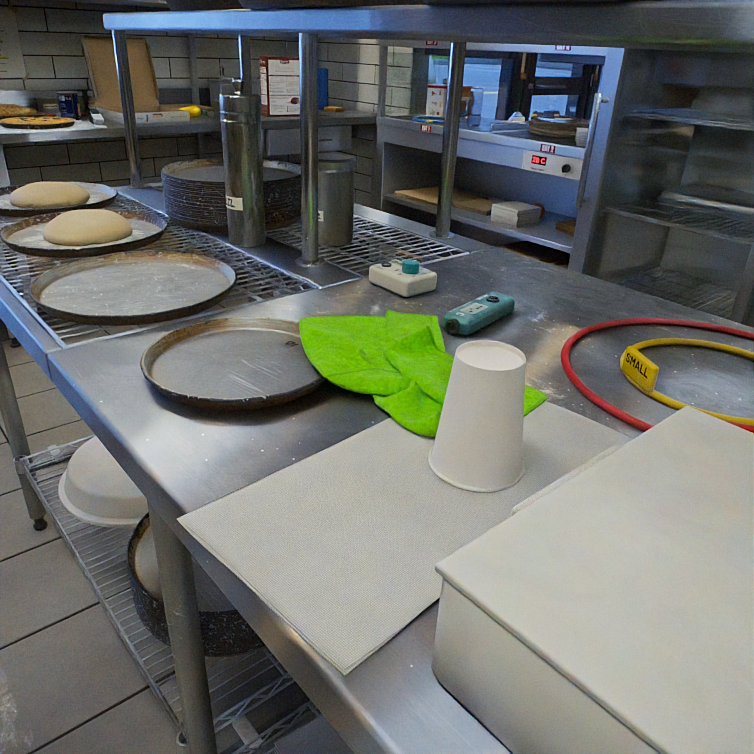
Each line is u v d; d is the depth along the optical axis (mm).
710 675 299
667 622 326
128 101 1543
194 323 829
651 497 419
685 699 287
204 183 1236
